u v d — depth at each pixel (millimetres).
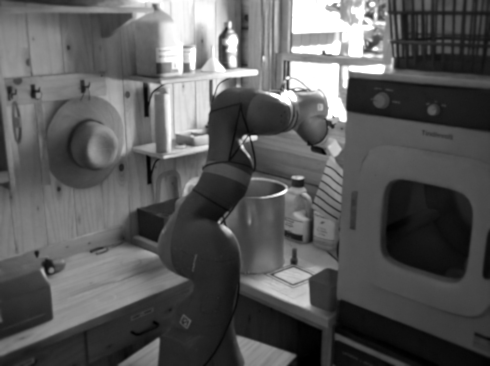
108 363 2813
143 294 2188
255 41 2919
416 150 1652
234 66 2844
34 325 1957
